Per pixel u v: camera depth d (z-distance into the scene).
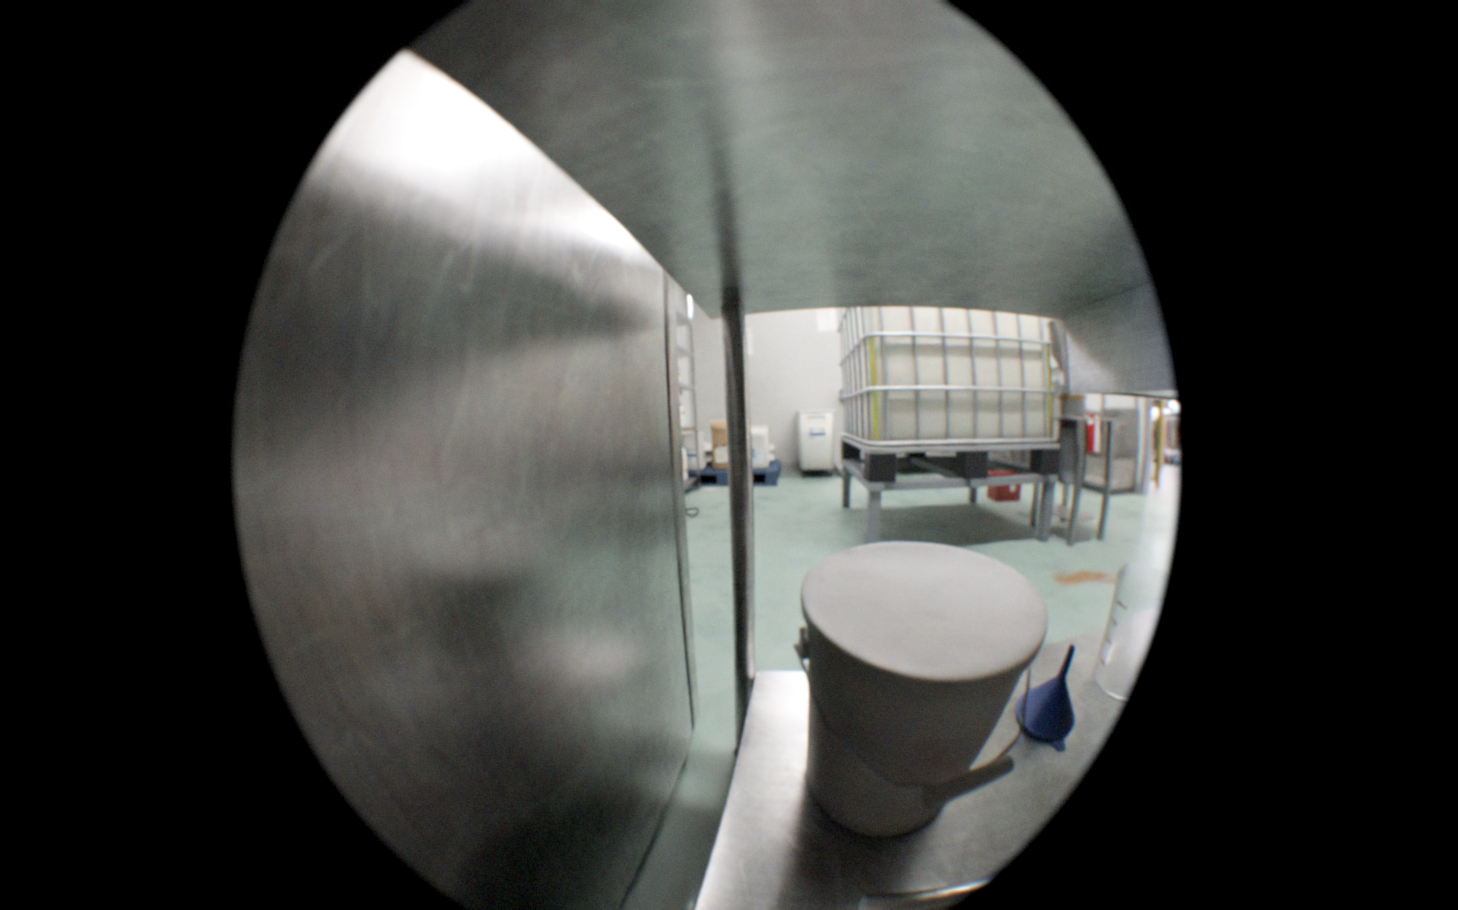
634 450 0.399
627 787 0.311
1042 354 1.084
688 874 0.301
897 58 0.076
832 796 0.244
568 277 0.267
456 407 0.164
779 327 4.076
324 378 0.082
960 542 1.420
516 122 0.110
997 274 0.270
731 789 0.311
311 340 0.072
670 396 0.526
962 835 0.161
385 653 0.102
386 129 0.076
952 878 0.119
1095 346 0.254
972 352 1.218
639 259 0.406
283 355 0.059
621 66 0.093
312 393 0.076
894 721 0.188
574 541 0.279
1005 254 0.223
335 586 0.083
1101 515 0.934
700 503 2.812
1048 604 0.721
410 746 0.098
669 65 0.096
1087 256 0.158
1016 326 1.127
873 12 0.056
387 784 0.074
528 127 0.117
